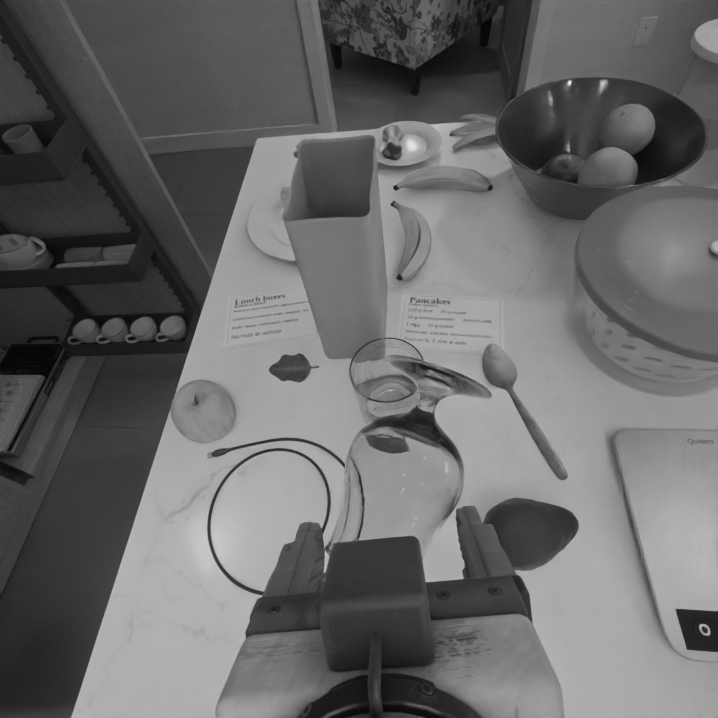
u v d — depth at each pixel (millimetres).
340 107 2788
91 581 1402
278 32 2169
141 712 439
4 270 1261
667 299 454
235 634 466
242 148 2666
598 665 417
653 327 447
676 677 405
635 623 431
